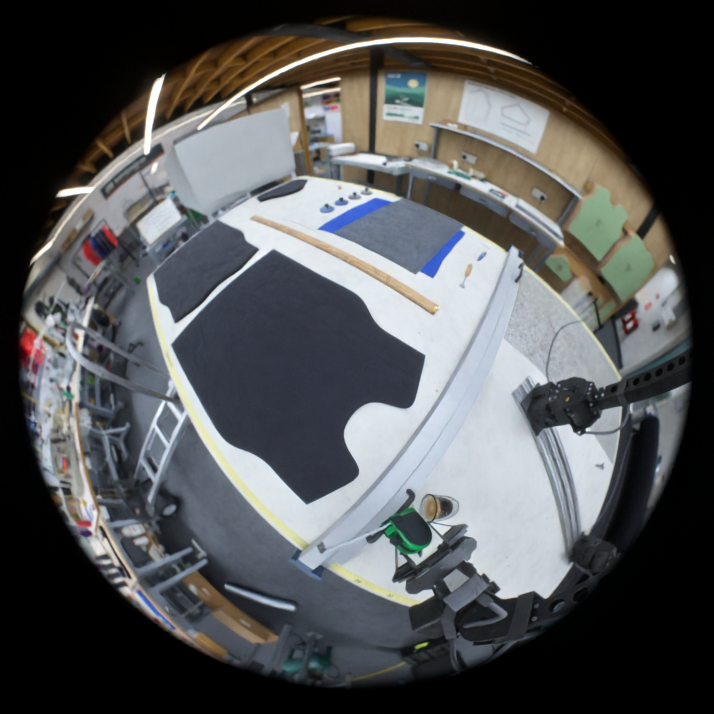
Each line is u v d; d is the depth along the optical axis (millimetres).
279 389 414
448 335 478
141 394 1235
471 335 479
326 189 882
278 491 330
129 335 1551
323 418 389
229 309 510
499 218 1431
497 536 255
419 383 428
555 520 227
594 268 854
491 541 251
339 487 331
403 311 508
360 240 633
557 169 543
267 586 641
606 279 748
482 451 356
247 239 682
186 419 961
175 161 504
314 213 744
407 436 381
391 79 609
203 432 373
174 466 1001
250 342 463
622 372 1154
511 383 420
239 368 434
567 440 332
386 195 835
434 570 127
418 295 524
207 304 524
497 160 934
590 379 402
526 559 190
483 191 1004
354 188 880
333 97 2101
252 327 481
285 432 376
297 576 724
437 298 528
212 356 447
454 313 507
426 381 429
